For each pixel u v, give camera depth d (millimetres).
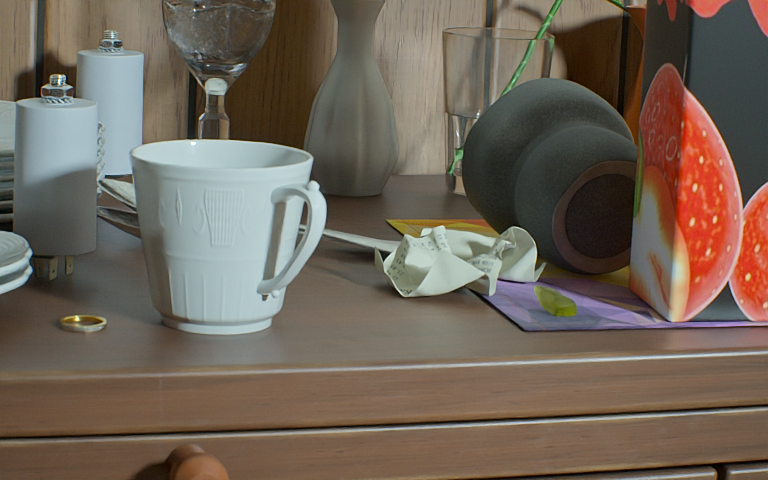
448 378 808
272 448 801
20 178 899
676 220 871
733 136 867
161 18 1201
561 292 933
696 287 879
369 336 838
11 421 756
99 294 890
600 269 960
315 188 799
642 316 891
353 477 814
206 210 804
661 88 890
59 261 954
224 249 811
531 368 818
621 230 957
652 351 837
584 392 828
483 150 995
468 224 1093
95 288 901
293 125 1241
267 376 784
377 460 816
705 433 861
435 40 1257
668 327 879
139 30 1198
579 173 938
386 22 1245
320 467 809
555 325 867
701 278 878
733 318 886
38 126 889
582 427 841
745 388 852
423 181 1237
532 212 952
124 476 784
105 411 767
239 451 797
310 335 835
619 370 831
